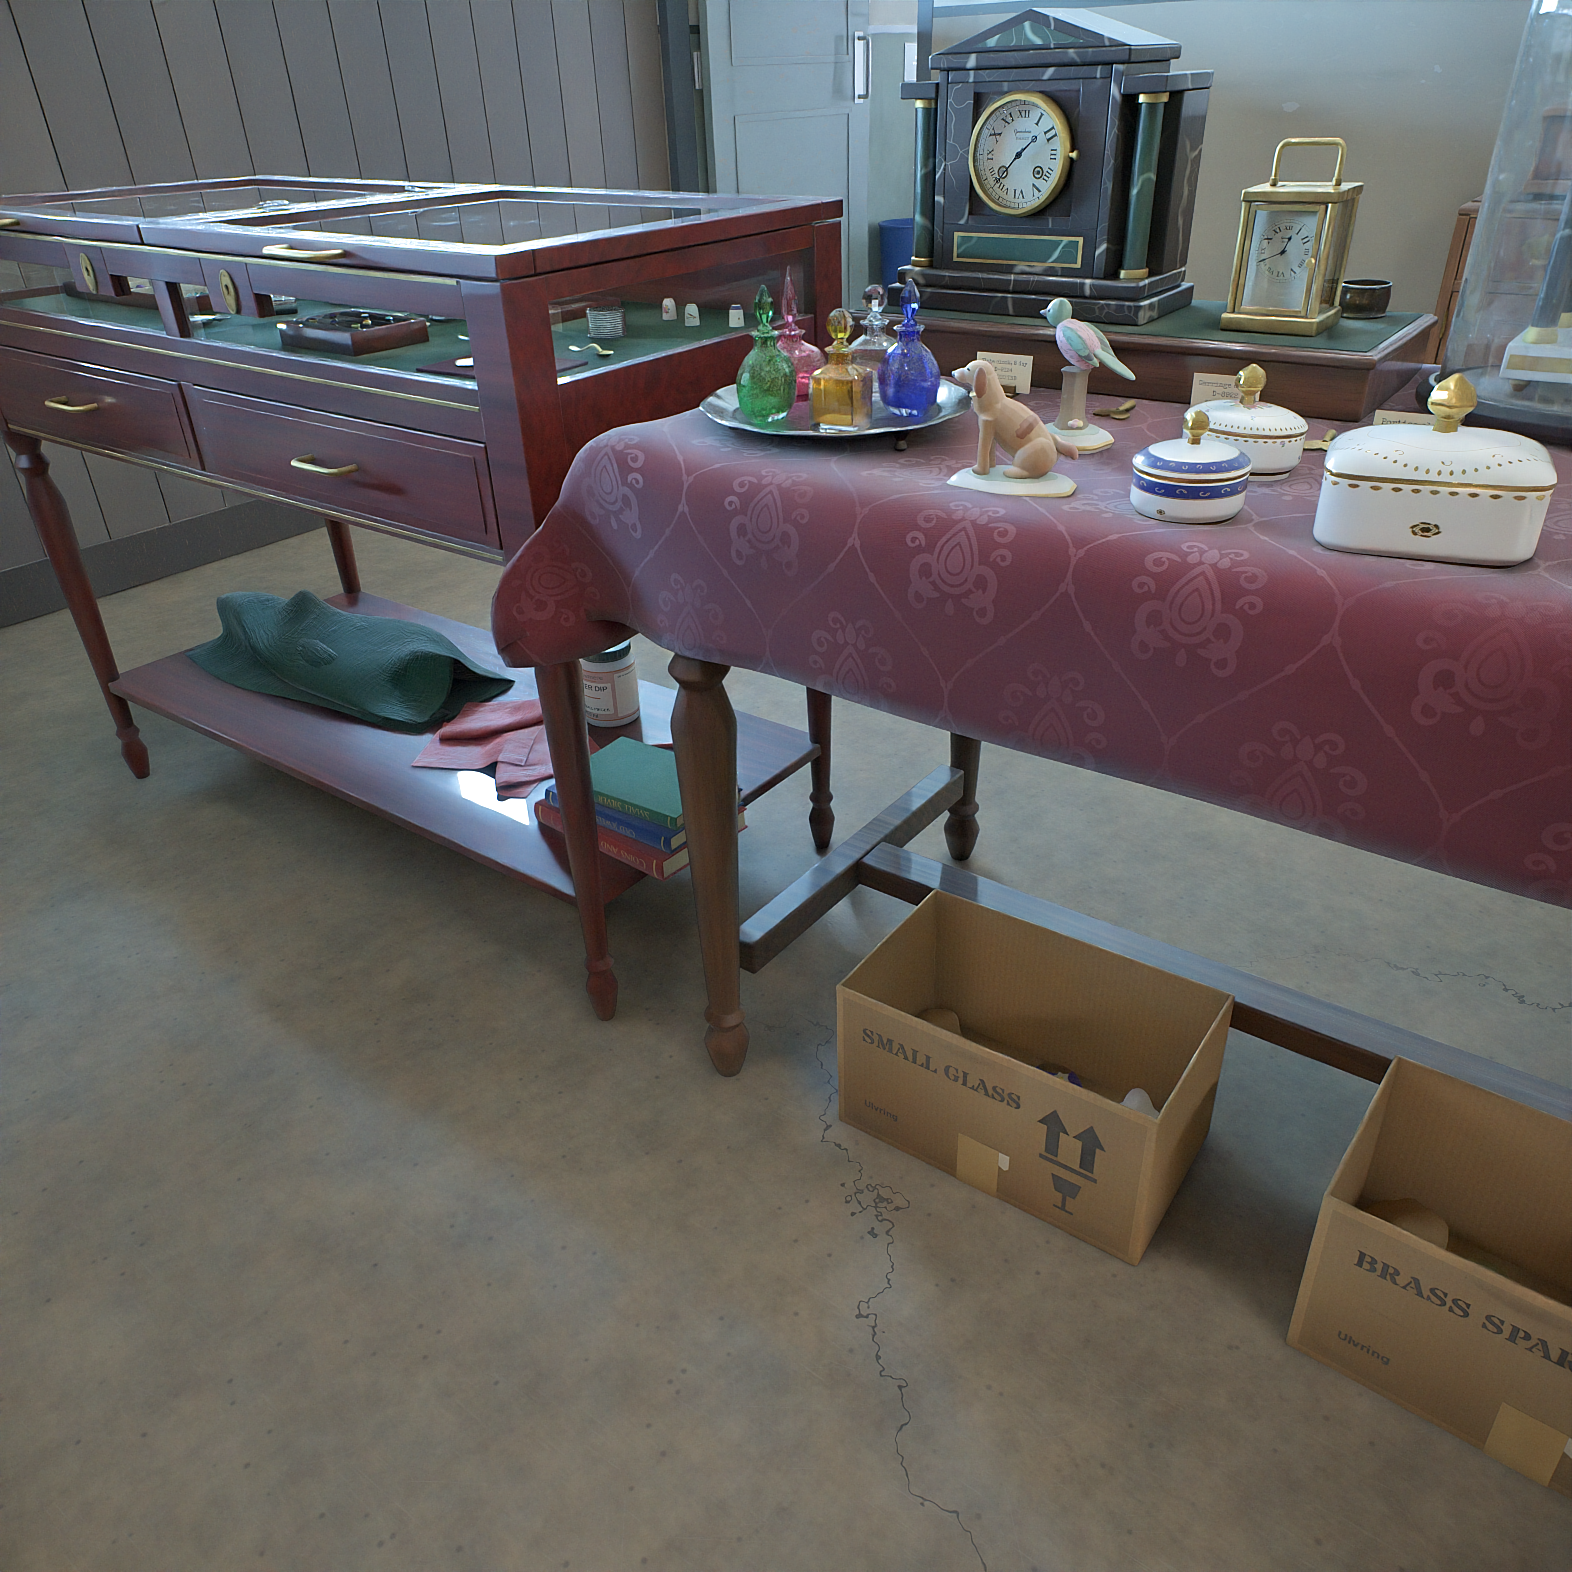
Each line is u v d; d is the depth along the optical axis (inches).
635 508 43.08
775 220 54.39
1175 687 33.23
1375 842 31.86
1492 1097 45.68
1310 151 116.21
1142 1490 41.30
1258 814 33.45
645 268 49.19
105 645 81.17
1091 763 36.07
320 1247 50.89
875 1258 49.46
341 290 49.12
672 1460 42.63
